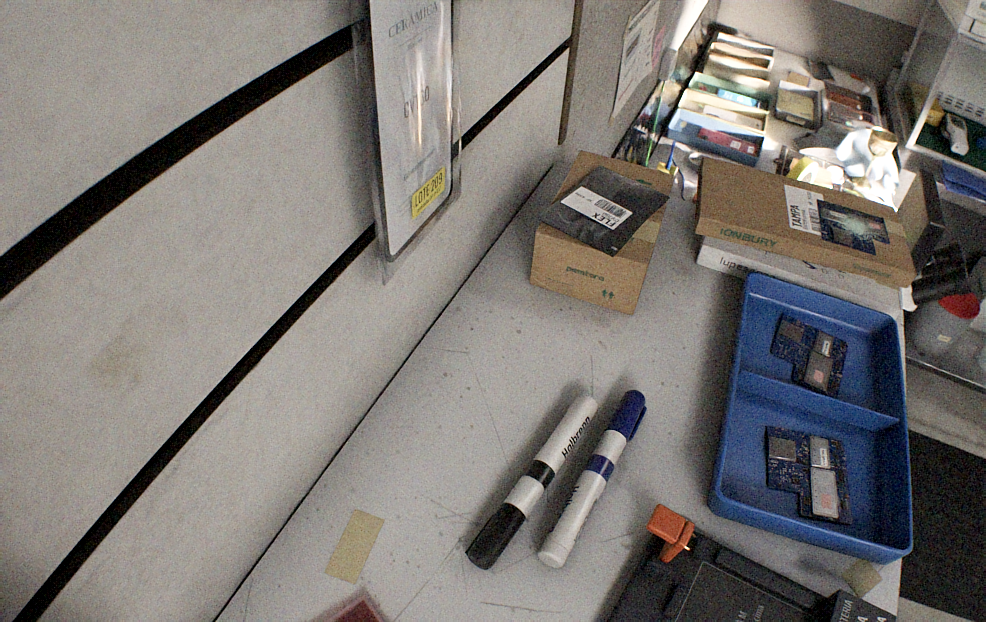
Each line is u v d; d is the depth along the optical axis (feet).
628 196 1.449
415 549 1.024
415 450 1.164
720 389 1.291
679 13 3.731
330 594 0.957
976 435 5.990
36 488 0.515
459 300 1.449
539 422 1.220
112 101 0.472
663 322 1.425
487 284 1.490
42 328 0.479
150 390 0.639
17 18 0.361
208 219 0.642
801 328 1.398
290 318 0.883
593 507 1.060
